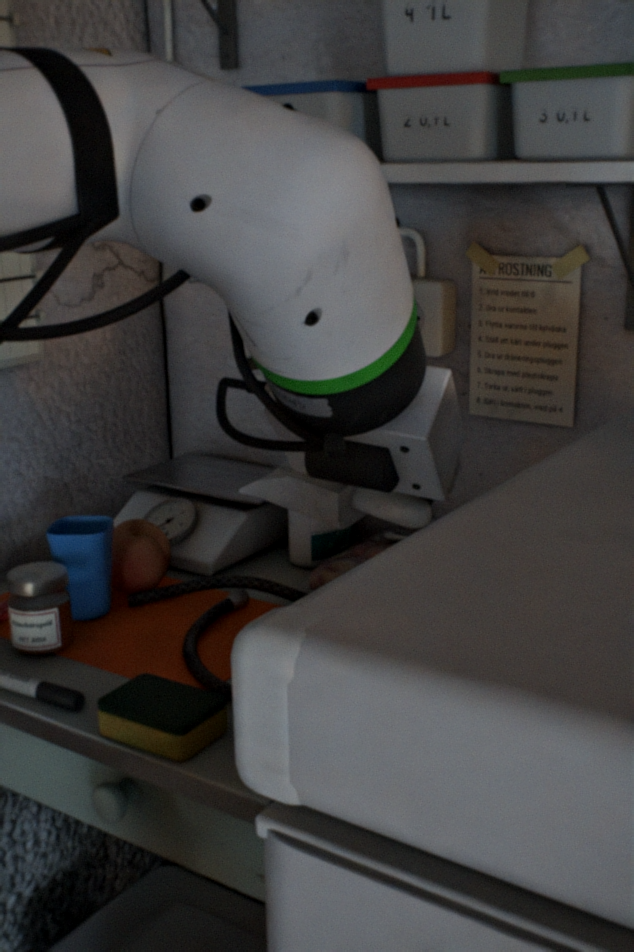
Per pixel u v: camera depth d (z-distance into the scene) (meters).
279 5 1.273
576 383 1.181
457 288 1.232
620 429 0.539
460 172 0.966
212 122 0.552
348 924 0.326
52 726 0.952
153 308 1.476
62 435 1.370
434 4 0.990
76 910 1.519
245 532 1.300
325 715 0.307
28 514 1.343
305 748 0.314
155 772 0.889
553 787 0.270
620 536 0.390
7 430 1.296
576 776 0.265
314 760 0.313
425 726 0.287
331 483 0.870
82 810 1.016
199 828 0.928
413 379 0.661
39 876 1.451
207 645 1.092
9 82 0.532
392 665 0.298
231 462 1.451
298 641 0.314
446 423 0.718
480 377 1.238
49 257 1.314
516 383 1.214
